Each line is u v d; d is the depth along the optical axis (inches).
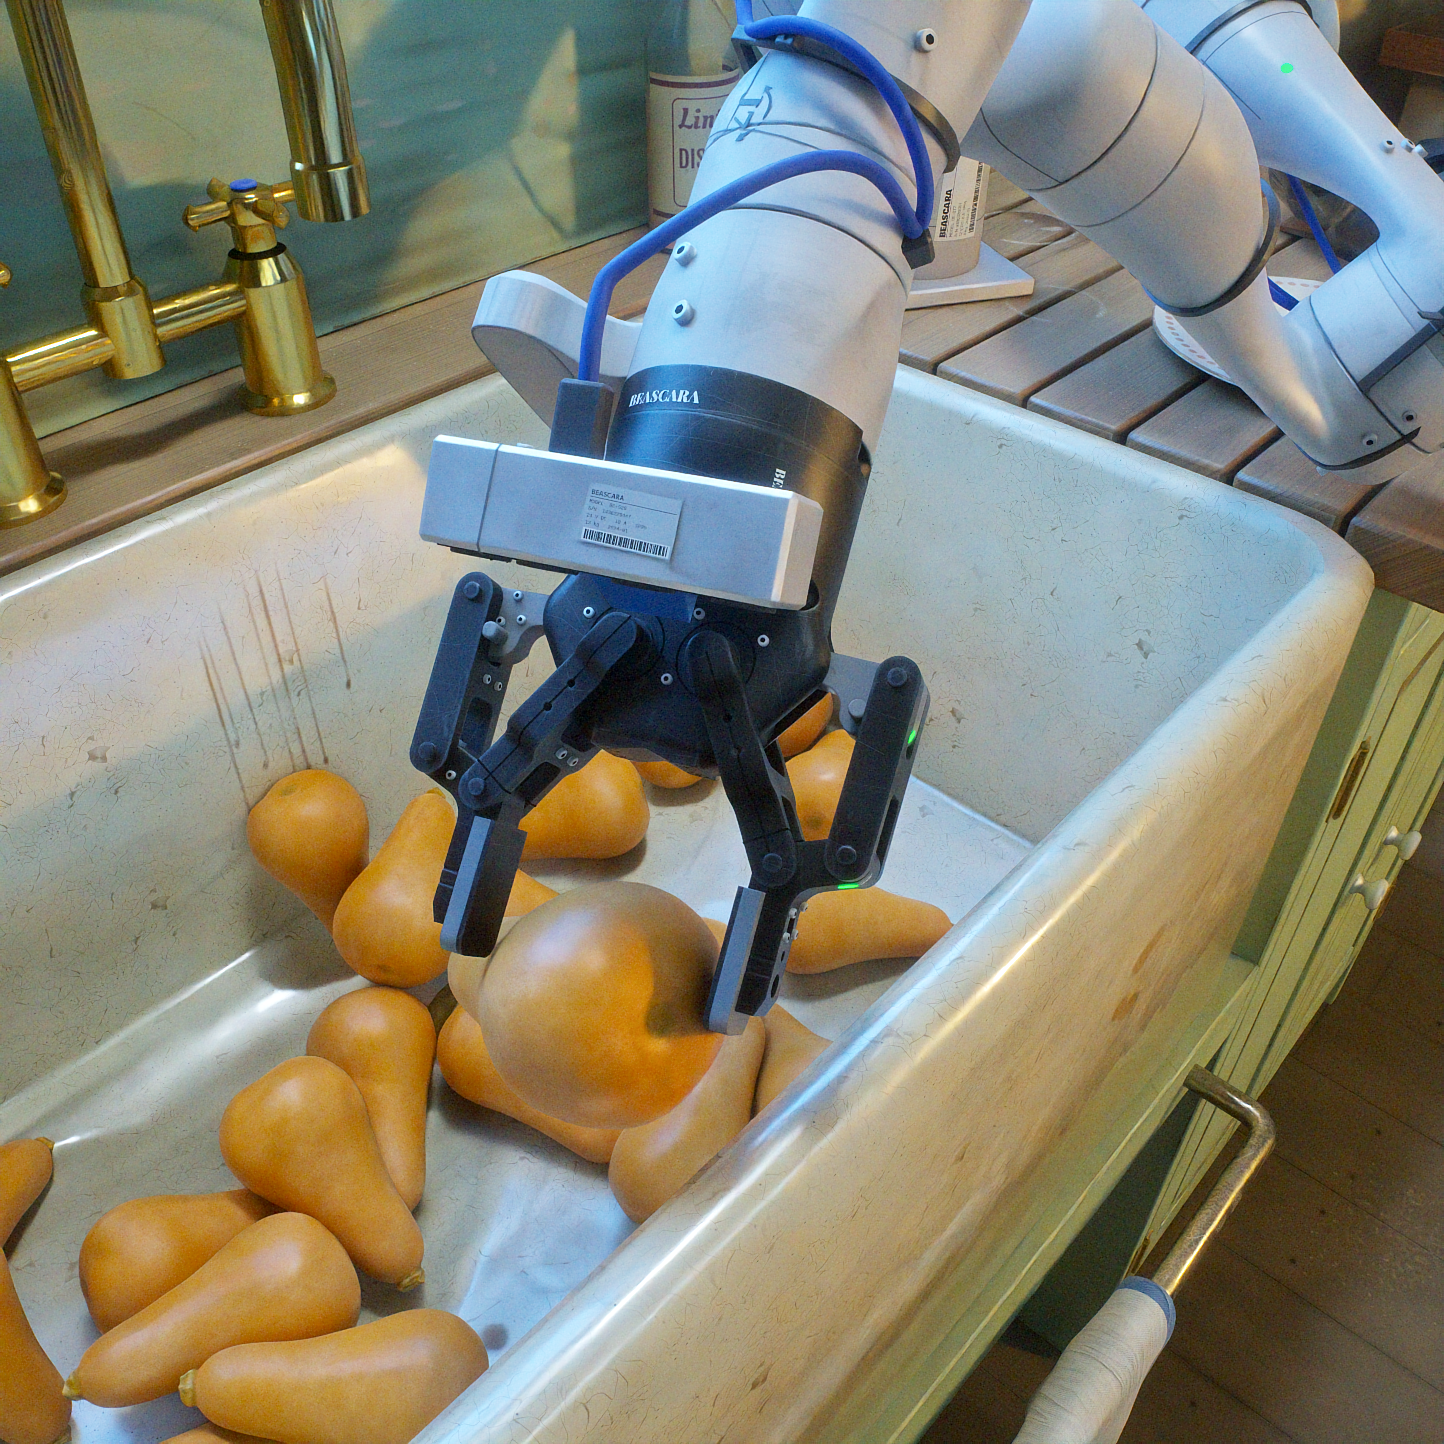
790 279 13.19
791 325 13.11
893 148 13.78
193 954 28.88
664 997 12.98
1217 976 29.45
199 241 26.95
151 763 25.75
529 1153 26.05
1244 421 27.32
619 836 31.10
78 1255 24.13
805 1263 14.89
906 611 32.14
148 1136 26.18
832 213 13.44
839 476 13.42
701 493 10.87
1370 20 71.89
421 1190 24.68
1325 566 23.02
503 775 13.78
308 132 16.30
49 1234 24.44
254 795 28.18
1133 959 21.17
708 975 13.32
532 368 14.36
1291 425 21.47
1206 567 25.64
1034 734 31.13
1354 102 21.32
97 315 23.68
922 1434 25.20
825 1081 14.58
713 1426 15.17
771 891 12.98
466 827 13.98
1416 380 20.62
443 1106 26.88
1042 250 35.26
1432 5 78.62
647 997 12.81
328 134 16.36
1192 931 24.23
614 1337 12.30
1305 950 39.25
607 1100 12.82
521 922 13.60
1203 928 25.02
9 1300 20.68
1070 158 16.74
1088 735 29.95
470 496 11.55
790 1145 13.94
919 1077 14.98
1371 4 70.96
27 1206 24.30
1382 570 24.32
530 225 33.40
